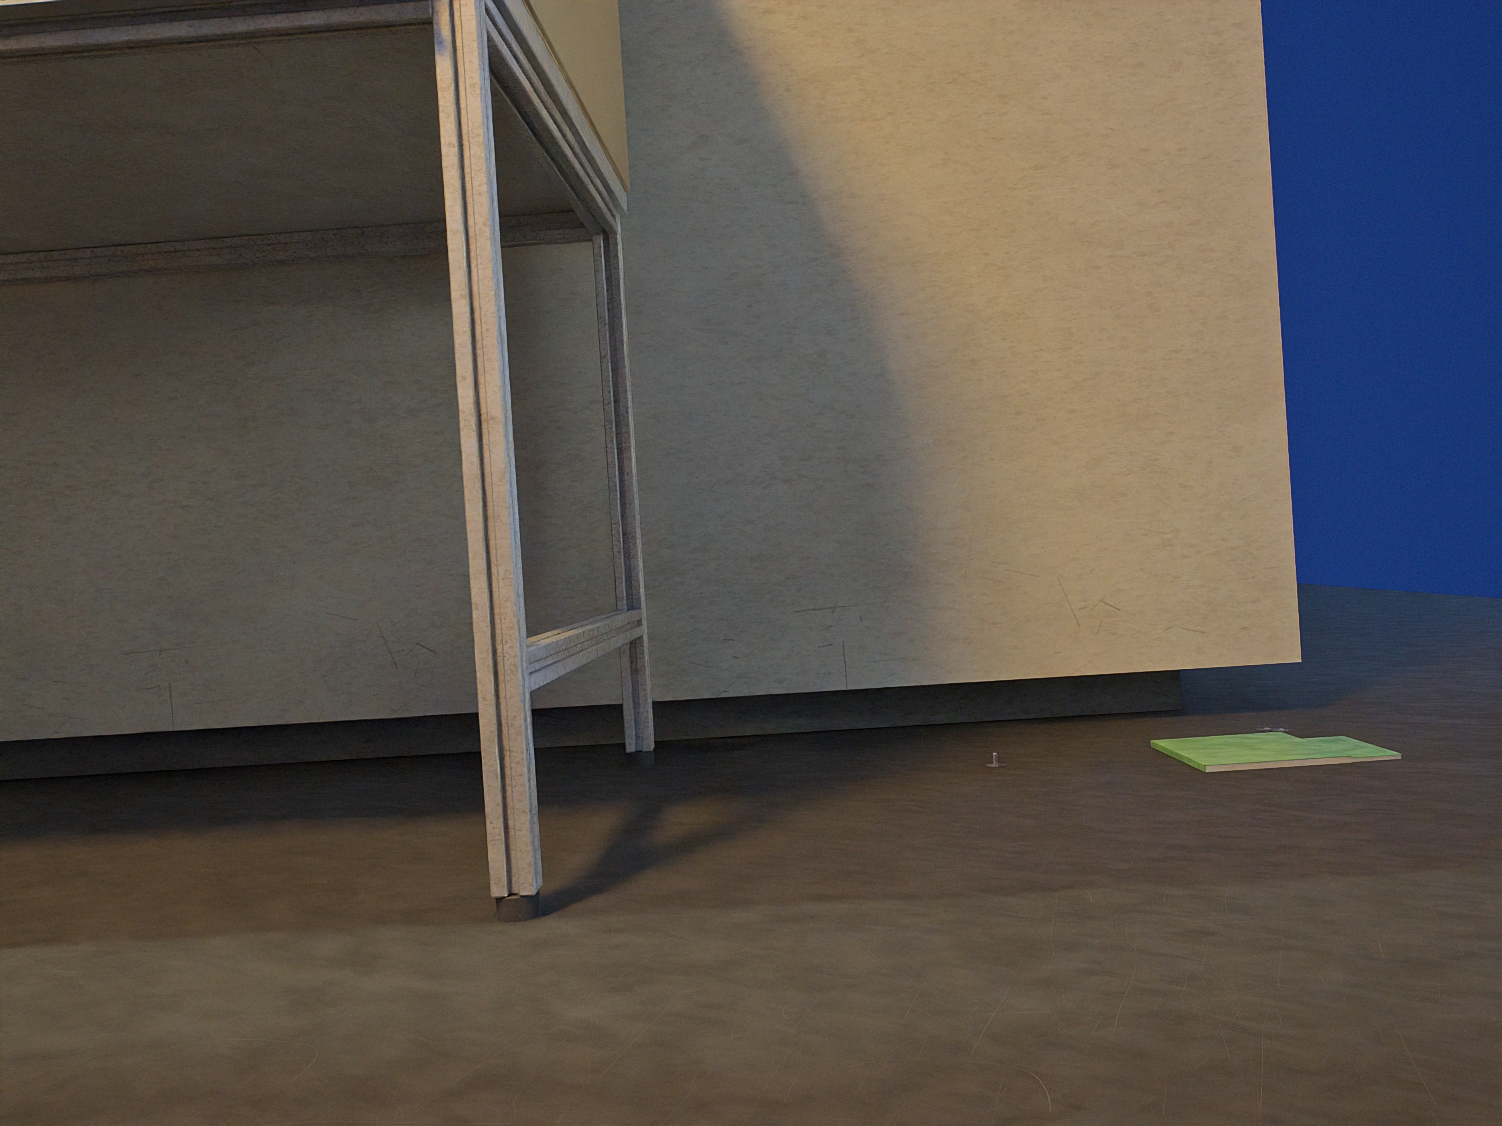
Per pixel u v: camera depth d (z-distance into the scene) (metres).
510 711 1.214
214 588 2.219
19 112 1.496
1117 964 0.988
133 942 1.230
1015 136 2.164
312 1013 0.996
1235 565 2.158
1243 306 2.154
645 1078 0.830
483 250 1.210
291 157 1.718
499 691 1.222
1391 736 1.901
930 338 2.172
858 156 2.174
